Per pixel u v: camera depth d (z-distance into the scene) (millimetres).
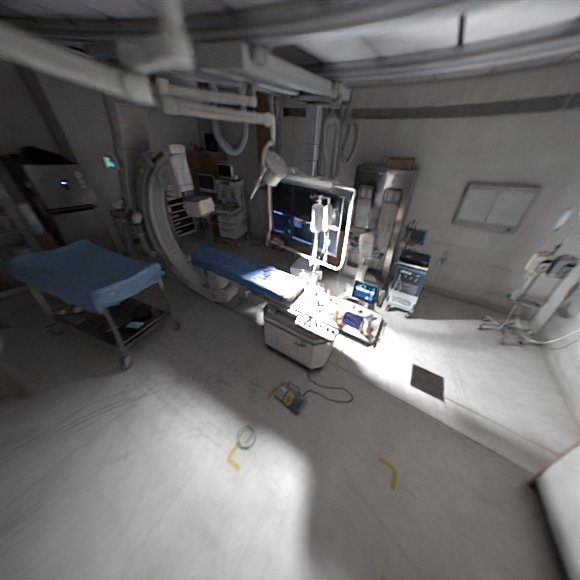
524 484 2236
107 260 3172
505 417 2693
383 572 1750
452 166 3722
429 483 2153
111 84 1152
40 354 3100
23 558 1815
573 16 1752
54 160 3939
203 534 1841
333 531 1874
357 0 1225
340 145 3329
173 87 1932
